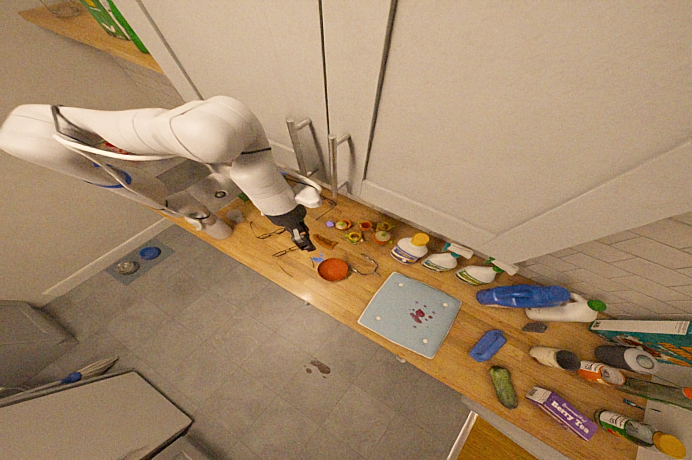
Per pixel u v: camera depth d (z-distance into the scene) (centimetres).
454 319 85.3
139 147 30.0
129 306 170.1
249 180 32.5
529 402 74.2
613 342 82.5
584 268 73.4
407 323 82.0
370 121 29.6
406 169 35.0
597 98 17.5
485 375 77.8
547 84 18.3
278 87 33.7
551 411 67.2
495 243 38.5
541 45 16.6
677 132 16.9
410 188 38.4
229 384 147.3
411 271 95.9
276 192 36.0
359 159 37.5
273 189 35.3
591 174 22.4
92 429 99.6
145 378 148.1
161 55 40.5
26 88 100.1
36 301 163.4
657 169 18.9
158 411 127.4
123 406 118.4
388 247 101.4
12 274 141.8
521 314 88.1
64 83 107.1
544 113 20.0
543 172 24.6
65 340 151.8
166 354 155.1
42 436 87.4
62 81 106.2
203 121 24.0
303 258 97.9
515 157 24.7
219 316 167.9
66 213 141.7
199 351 156.3
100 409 110.1
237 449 131.9
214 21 29.3
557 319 75.7
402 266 97.0
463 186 32.1
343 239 102.9
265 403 142.8
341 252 99.7
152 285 178.3
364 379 150.2
